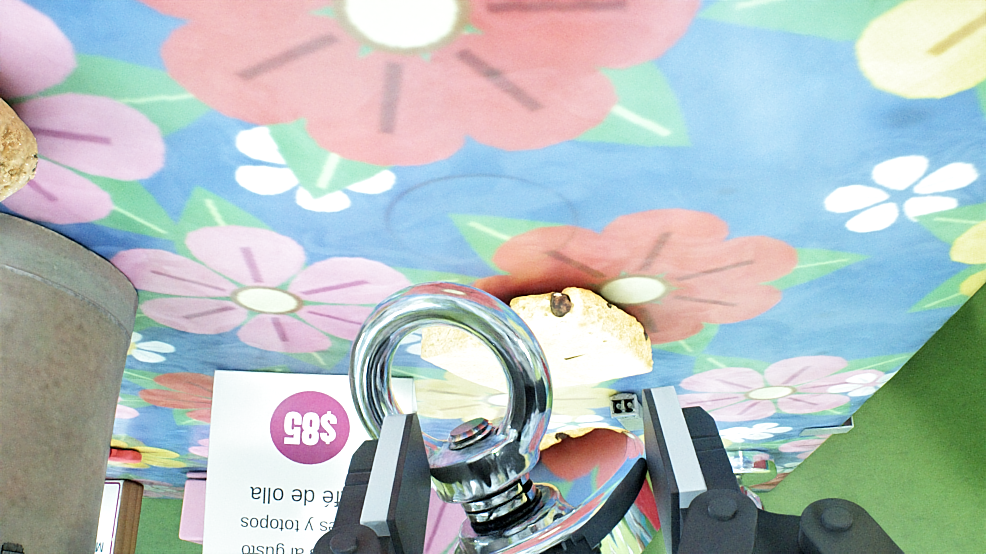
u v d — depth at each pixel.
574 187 0.234
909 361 0.886
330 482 0.388
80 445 0.255
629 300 0.312
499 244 0.268
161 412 0.484
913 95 0.189
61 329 0.254
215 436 0.389
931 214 0.246
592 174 0.227
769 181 0.229
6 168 0.183
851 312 0.324
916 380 0.875
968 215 0.246
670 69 0.184
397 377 0.404
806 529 0.122
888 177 0.226
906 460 0.838
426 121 0.204
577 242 0.266
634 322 0.322
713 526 0.126
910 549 0.796
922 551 0.793
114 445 0.586
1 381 0.230
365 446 0.169
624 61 0.182
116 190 0.234
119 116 0.199
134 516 0.733
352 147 0.215
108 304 0.278
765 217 0.249
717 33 0.172
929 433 0.846
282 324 0.338
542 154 0.218
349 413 0.397
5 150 0.181
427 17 0.169
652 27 0.171
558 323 0.289
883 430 0.857
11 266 0.242
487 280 0.295
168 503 0.941
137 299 0.309
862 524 0.121
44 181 0.229
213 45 0.175
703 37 0.173
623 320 0.310
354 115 0.201
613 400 0.429
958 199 0.236
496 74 0.187
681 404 0.452
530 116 0.202
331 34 0.173
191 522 0.647
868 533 0.119
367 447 0.168
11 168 0.185
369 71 0.185
